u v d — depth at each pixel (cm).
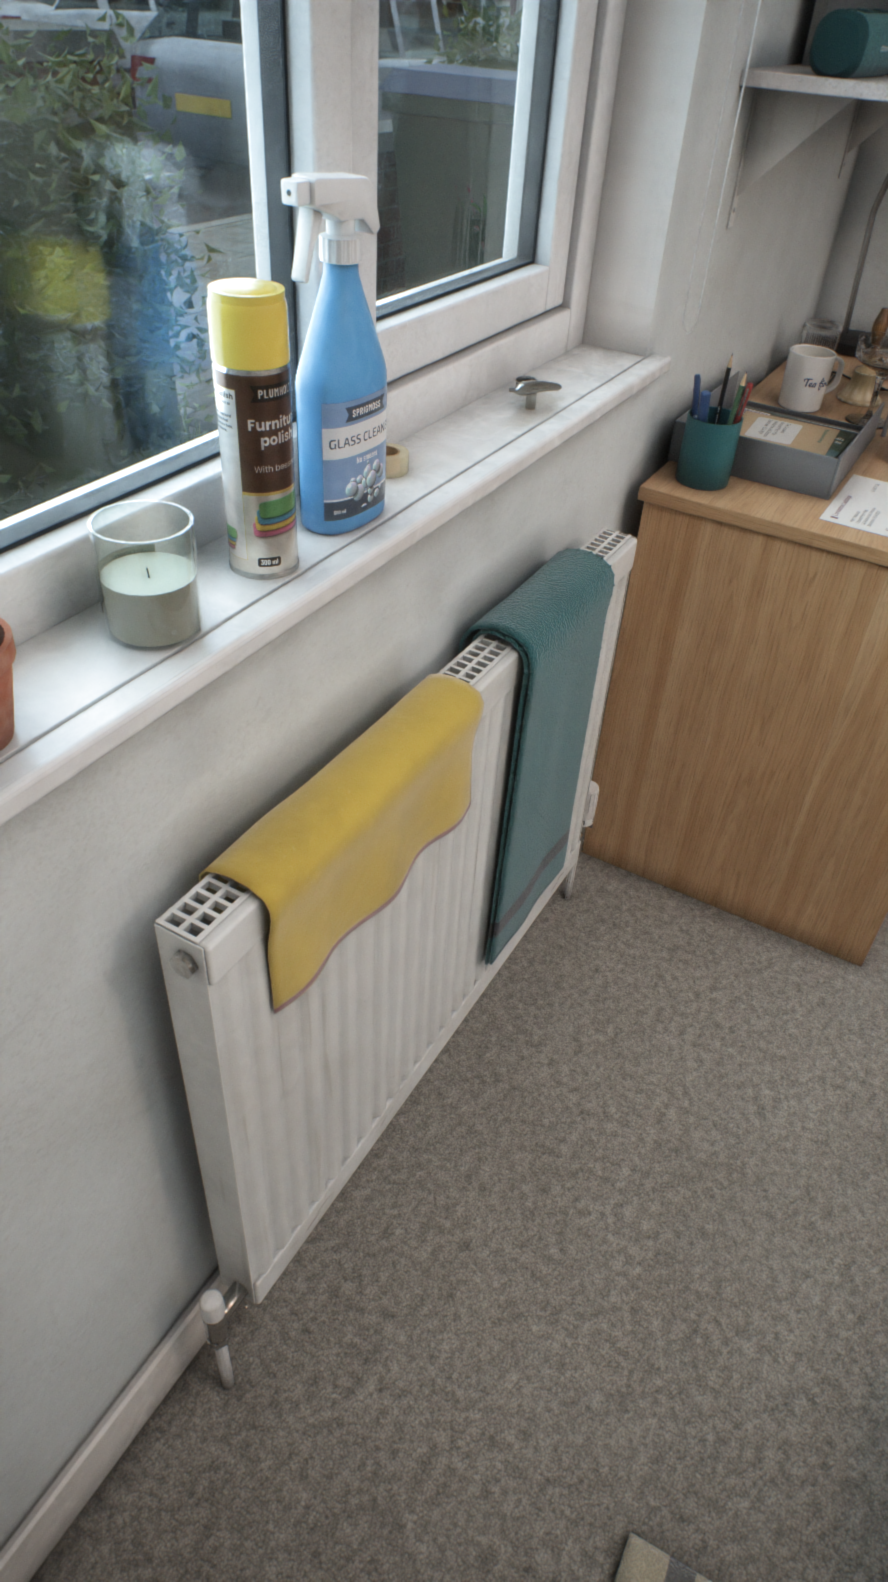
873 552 137.9
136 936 81.8
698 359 160.5
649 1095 154.1
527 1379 121.9
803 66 145.5
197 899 87.8
